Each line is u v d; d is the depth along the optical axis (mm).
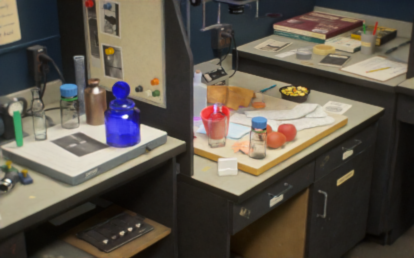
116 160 2091
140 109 2396
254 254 2982
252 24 3464
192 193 2366
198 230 2408
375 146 3082
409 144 3169
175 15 2154
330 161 2727
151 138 2212
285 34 3563
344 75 3039
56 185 1992
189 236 2448
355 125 2769
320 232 2834
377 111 2909
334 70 3090
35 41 2464
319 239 2844
